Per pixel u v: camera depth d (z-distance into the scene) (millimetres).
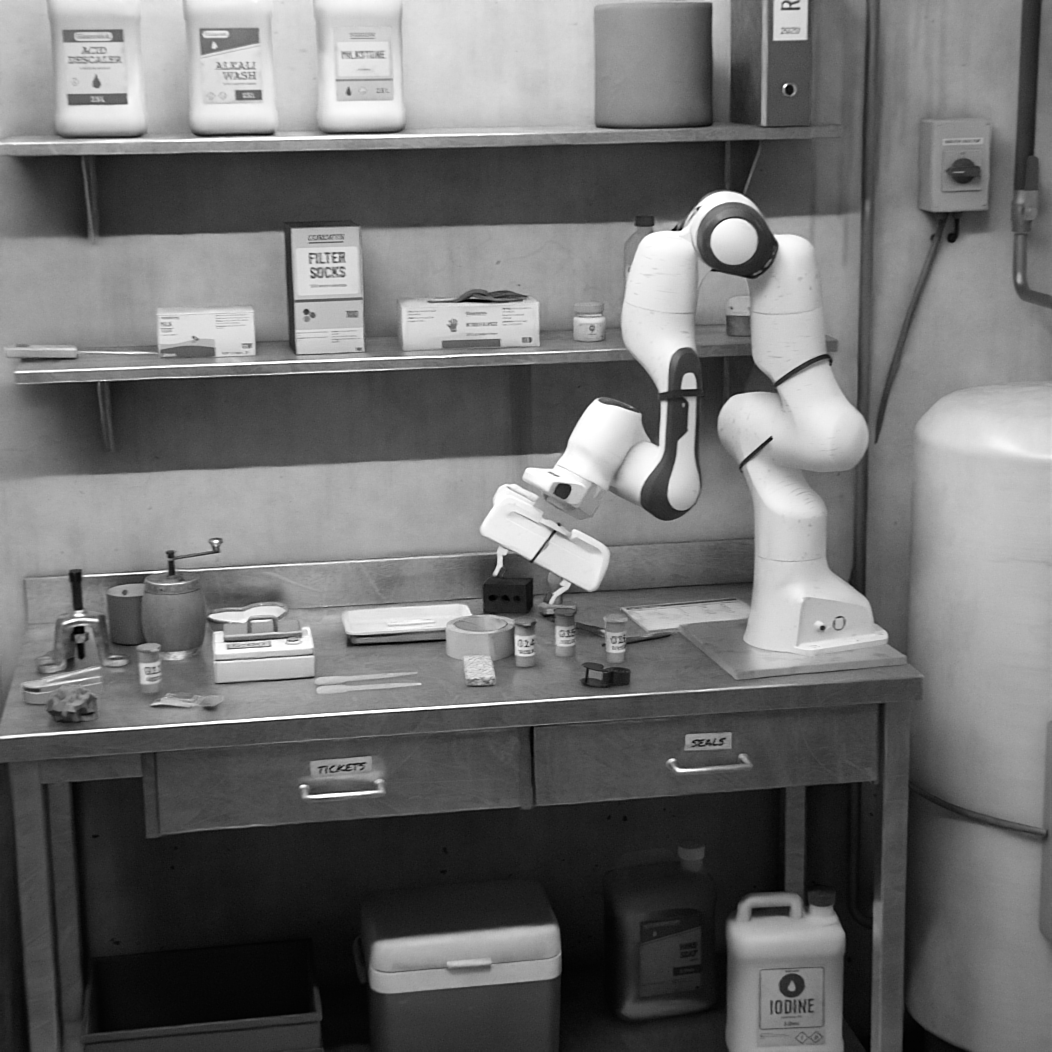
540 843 3724
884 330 3610
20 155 3087
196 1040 3231
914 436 3434
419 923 3334
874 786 3804
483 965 3287
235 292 3418
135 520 3476
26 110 3303
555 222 3476
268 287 3424
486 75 3403
